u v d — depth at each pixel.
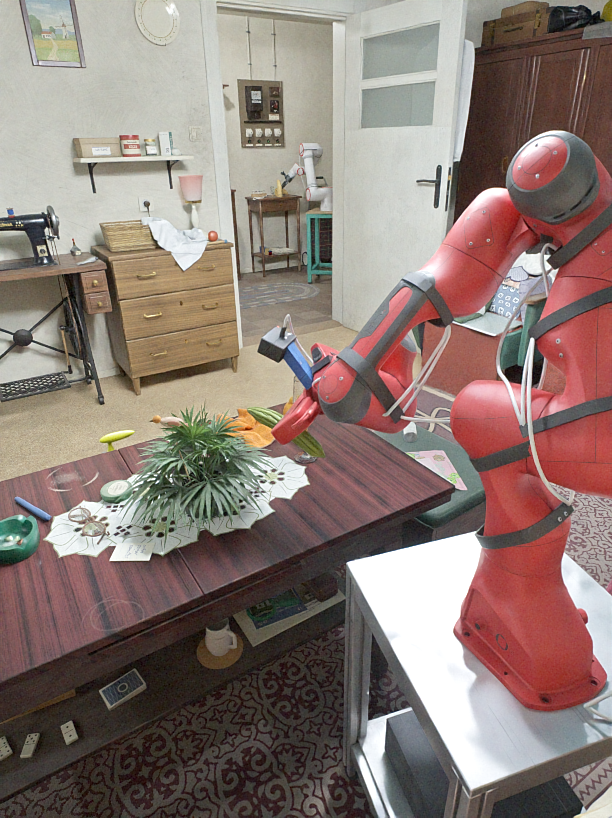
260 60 5.307
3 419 2.886
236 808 1.173
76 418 2.883
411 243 3.443
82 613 0.904
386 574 0.942
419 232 3.367
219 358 3.290
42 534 1.091
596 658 0.773
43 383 2.980
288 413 0.990
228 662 1.302
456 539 1.022
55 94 2.724
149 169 3.086
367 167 3.551
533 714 0.709
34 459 2.511
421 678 0.759
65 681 0.898
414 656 0.792
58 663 0.832
